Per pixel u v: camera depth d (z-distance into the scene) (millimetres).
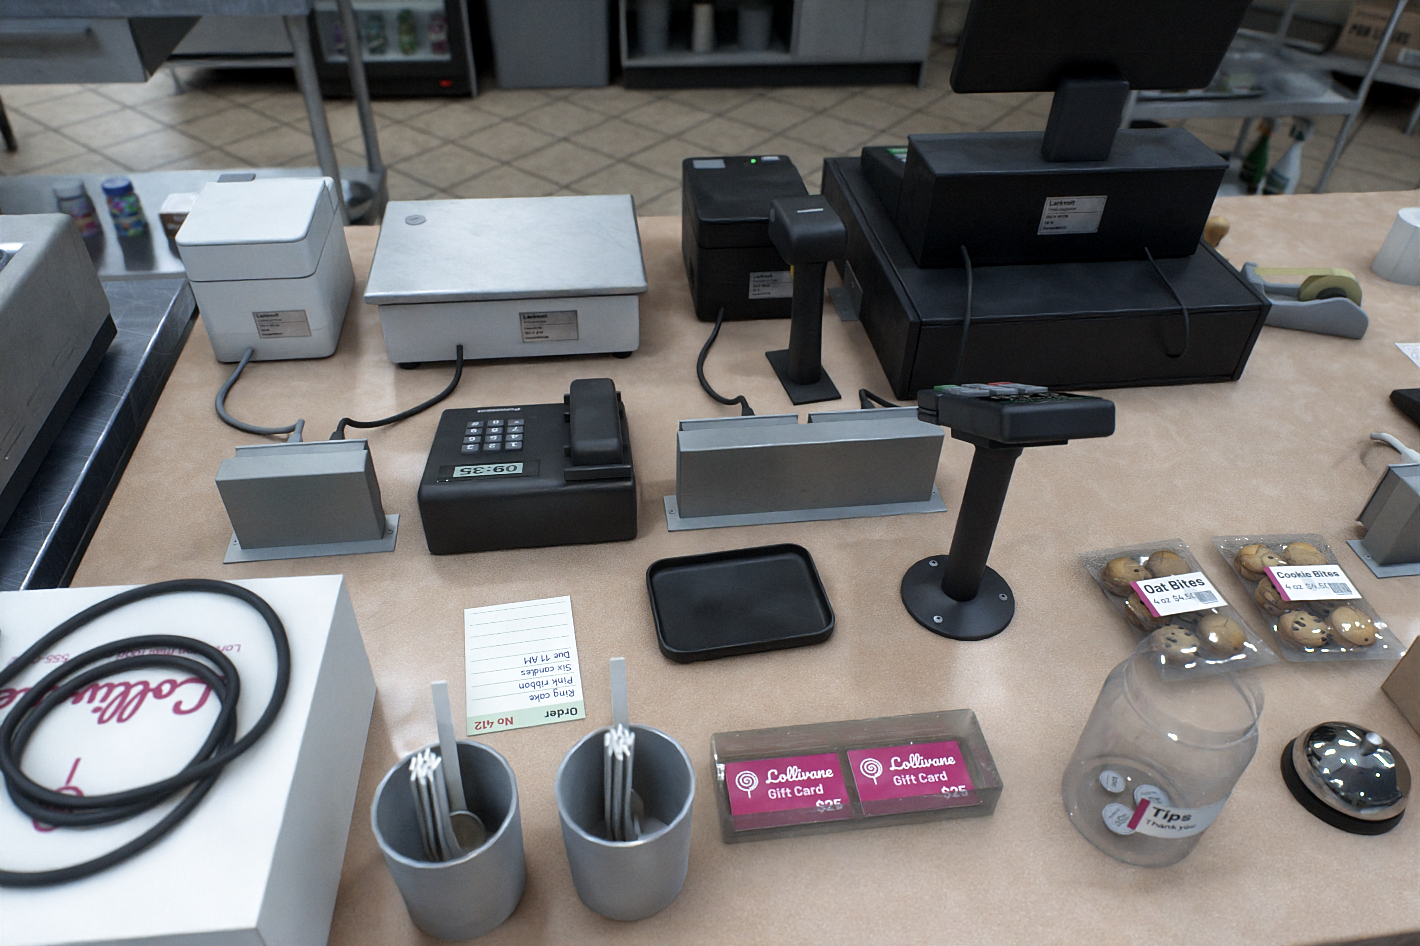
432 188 3520
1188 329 1079
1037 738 781
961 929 665
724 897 677
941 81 4506
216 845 558
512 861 633
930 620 863
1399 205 1545
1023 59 1027
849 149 3891
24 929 520
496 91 4249
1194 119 4243
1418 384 1172
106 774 590
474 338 1116
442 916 626
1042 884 690
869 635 856
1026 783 750
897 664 833
